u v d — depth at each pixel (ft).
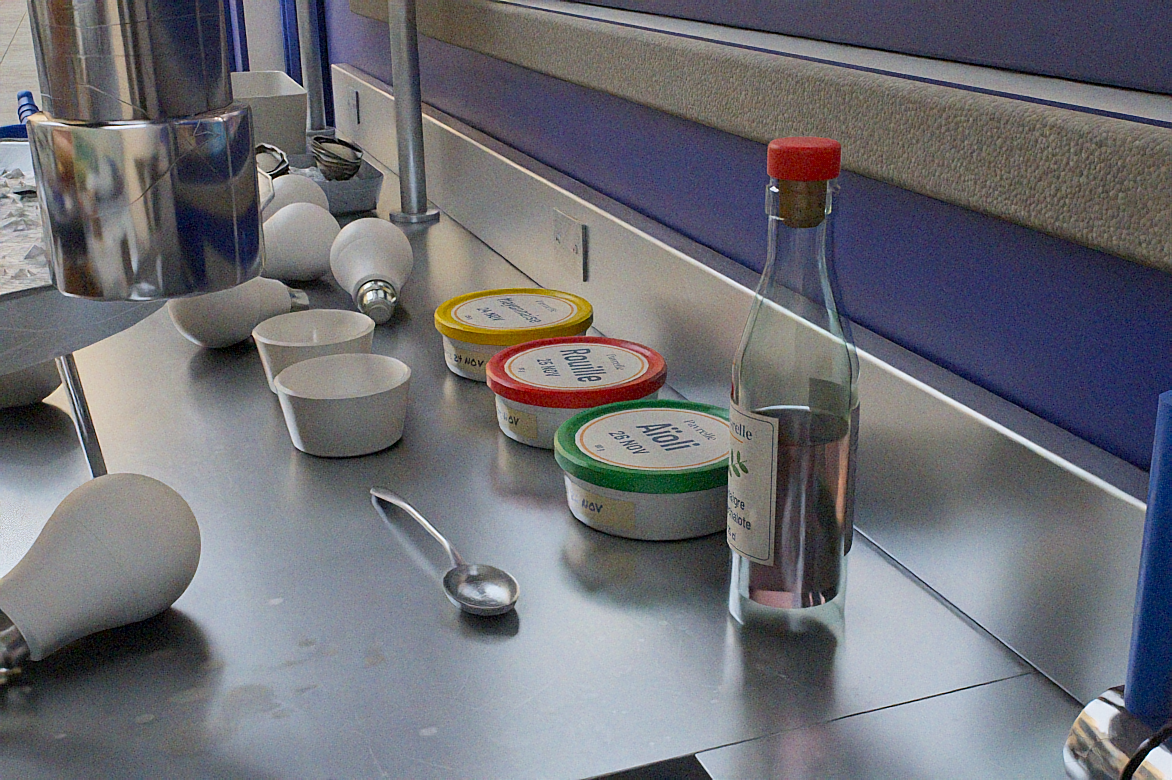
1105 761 1.109
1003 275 1.698
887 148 1.827
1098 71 1.674
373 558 1.919
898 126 1.795
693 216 2.577
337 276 3.146
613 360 2.404
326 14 6.164
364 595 1.814
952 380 1.772
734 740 1.484
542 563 1.896
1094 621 1.493
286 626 1.738
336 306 3.167
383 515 2.056
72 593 1.633
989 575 1.671
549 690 1.585
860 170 1.904
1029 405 1.682
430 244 3.753
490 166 3.584
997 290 1.713
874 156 1.861
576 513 2.023
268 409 2.508
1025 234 1.646
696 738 1.489
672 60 2.463
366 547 1.952
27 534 2.010
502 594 1.795
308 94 5.633
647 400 2.188
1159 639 1.084
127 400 2.566
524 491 2.134
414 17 3.885
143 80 0.470
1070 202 1.494
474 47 3.714
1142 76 1.605
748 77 2.187
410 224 4.000
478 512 2.061
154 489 1.717
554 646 1.681
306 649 1.682
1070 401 1.608
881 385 1.854
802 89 2.025
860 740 1.481
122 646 1.696
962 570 1.726
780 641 1.684
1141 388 1.491
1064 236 1.516
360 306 3.032
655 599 1.792
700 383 2.445
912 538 1.830
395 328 2.990
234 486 2.169
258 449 2.319
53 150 0.477
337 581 1.854
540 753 1.466
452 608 1.777
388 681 1.609
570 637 1.701
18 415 2.497
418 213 4.054
